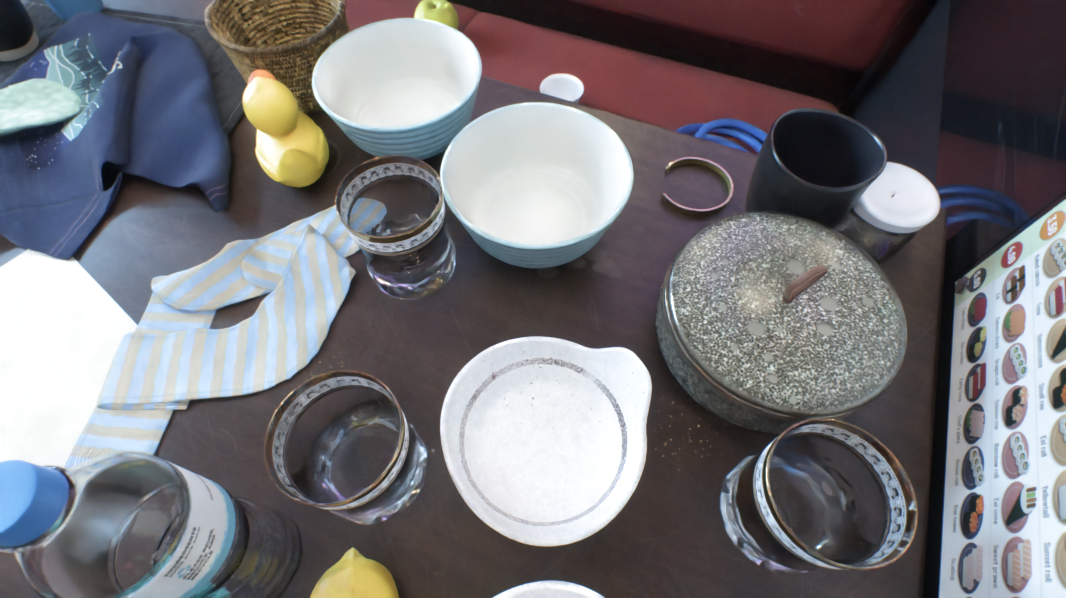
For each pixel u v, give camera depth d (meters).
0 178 0.495
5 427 0.394
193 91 0.537
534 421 0.380
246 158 0.525
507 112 0.450
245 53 0.472
